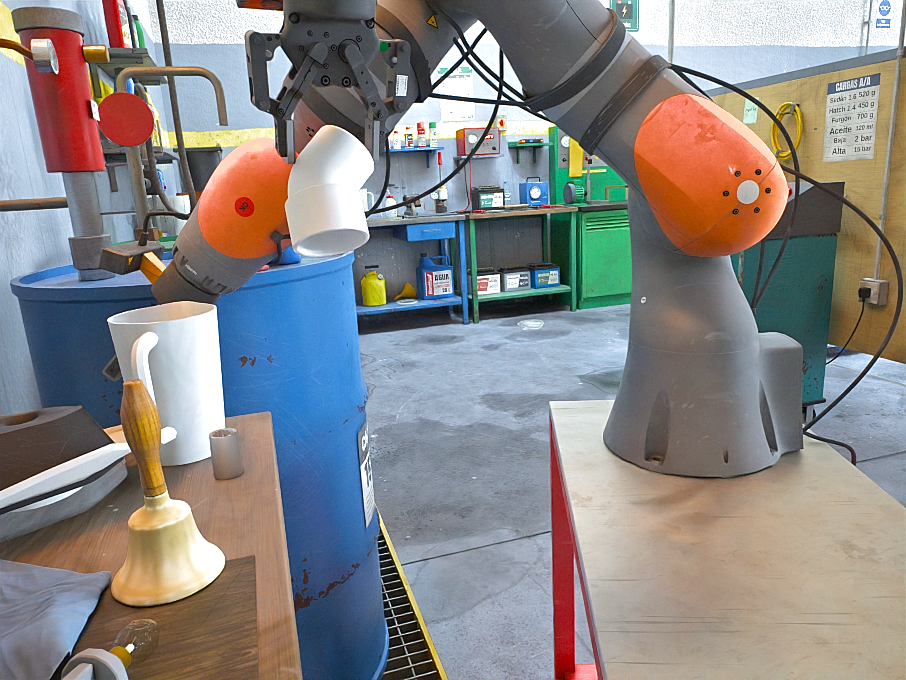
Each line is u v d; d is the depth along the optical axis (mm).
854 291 2696
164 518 479
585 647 1600
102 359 949
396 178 5392
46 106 1040
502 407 3302
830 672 503
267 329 1003
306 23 516
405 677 1369
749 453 831
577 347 4358
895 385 3298
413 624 1506
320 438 1094
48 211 1693
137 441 466
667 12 5791
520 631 1670
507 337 4737
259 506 609
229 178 756
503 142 5600
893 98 2414
